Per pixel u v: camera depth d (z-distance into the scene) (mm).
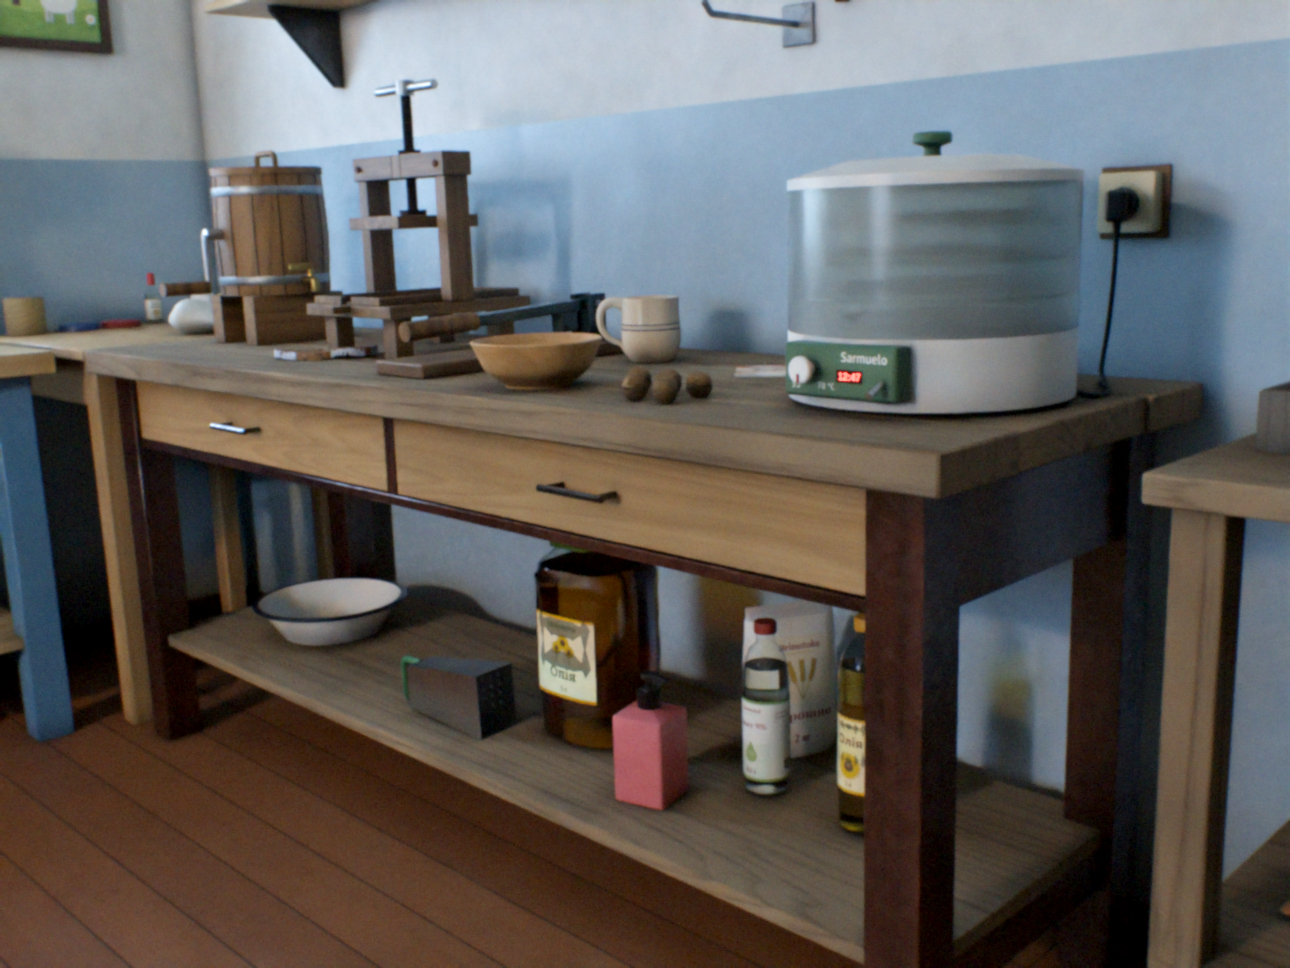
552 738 2038
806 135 1994
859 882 1571
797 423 1381
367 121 2807
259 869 2109
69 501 3203
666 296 2040
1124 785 1676
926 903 1353
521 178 2481
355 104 2829
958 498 1299
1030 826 1699
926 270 1883
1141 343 1675
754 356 2047
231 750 2596
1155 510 1699
